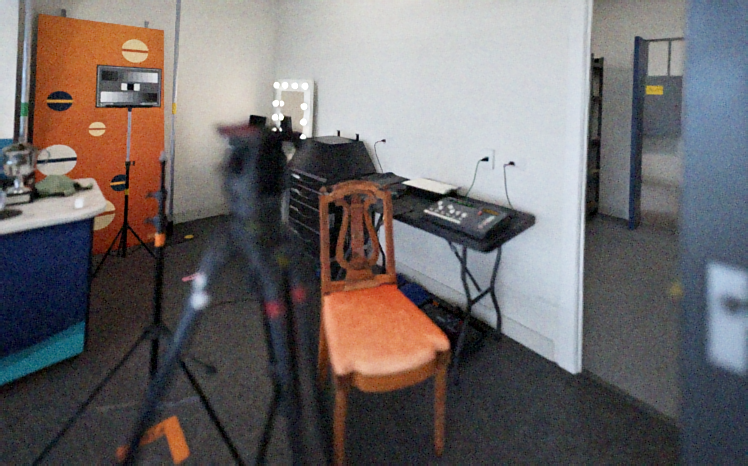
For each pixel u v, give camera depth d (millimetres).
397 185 2401
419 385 1626
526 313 1919
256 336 1904
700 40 696
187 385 1587
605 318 2180
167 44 3328
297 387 993
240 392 1558
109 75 2448
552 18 1876
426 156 2463
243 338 1886
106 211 2796
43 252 1576
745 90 654
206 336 1892
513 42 2031
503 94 2065
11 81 2421
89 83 2844
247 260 706
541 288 1867
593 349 1910
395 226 2649
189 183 3485
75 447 1327
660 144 5760
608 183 4120
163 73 3232
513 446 1375
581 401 1589
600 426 1479
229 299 2225
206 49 3578
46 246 1582
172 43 3358
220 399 1522
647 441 1430
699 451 683
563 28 1834
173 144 3110
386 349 1246
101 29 2954
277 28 4079
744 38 658
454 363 1639
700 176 690
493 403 1552
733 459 650
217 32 3651
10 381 1603
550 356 1815
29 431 1384
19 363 1539
